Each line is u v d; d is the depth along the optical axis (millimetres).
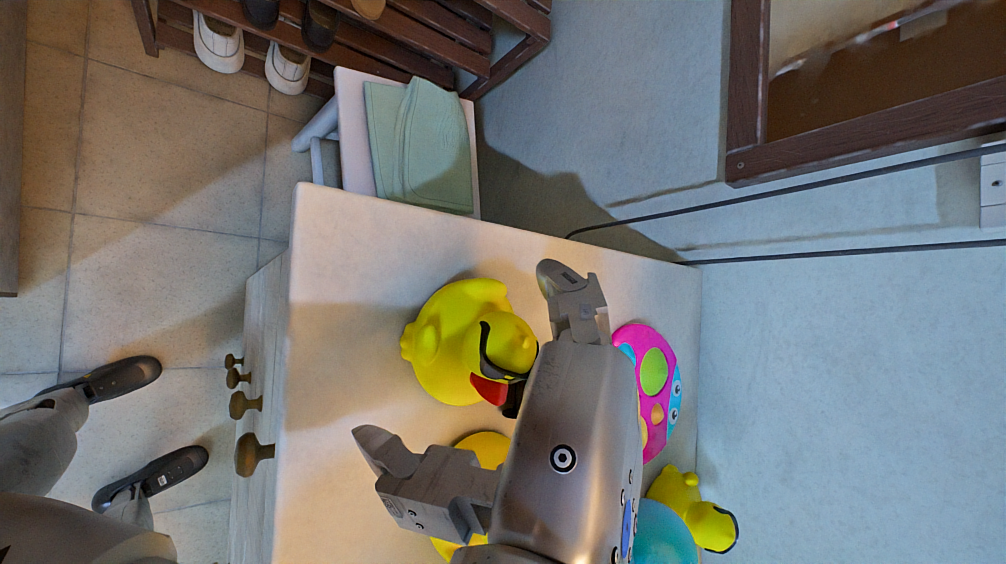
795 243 463
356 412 263
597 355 145
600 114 720
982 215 324
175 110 909
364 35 908
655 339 451
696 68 575
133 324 869
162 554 123
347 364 259
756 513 479
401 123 746
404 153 746
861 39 411
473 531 156
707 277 544
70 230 812
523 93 914
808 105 446
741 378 502
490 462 290
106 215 843
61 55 802
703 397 539
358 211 263
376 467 169
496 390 247
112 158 848
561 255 375
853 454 411
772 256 432
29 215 778
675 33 606
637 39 663
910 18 382
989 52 341
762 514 474
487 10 895
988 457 340
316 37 801
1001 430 335
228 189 970
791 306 463
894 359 390
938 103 355
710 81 557
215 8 743
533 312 355
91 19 827
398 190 737
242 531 590
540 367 148
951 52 359
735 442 503
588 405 129
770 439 472
